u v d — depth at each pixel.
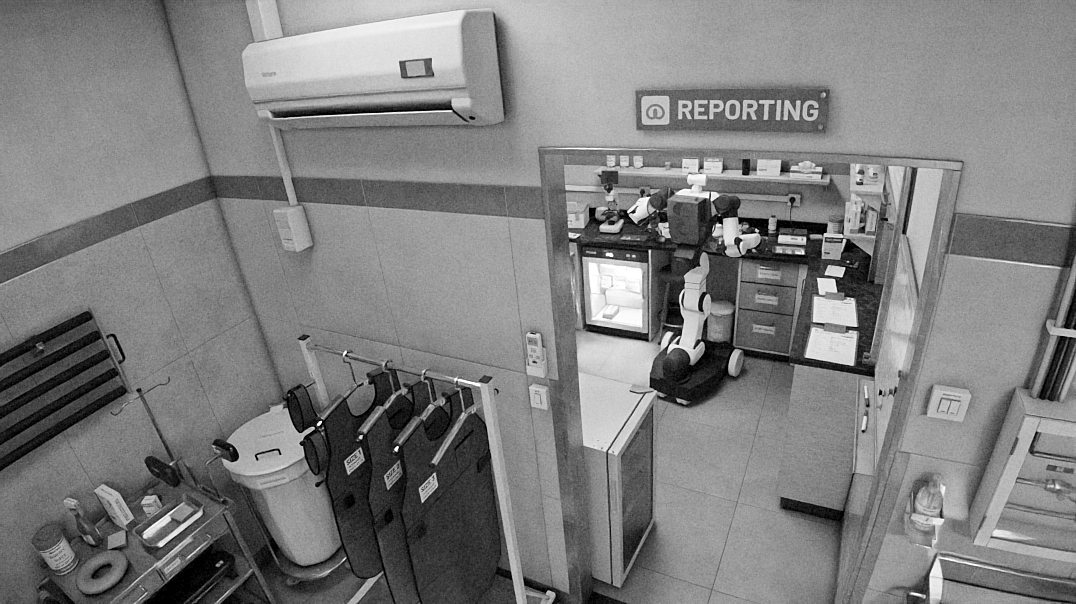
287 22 1.869
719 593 2.591
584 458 2.388
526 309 1.933
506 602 2.524
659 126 1.444
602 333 4.857
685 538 2.900
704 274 3.735
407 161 1.896
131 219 2.158
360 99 1.619
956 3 1.049
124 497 2.251
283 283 2.525
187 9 2.066
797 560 2.696
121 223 2.124
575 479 2.240
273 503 2.500
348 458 2.120
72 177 1.937
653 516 2.971
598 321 4.783
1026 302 1.218
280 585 2.836
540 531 2.454
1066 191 1.090
